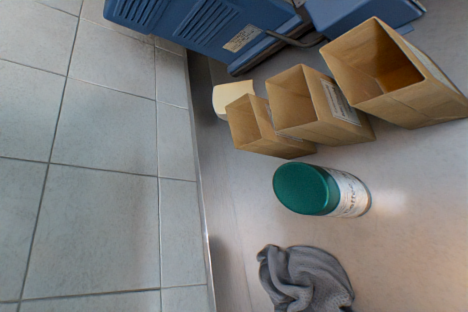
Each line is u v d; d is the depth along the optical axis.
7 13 0.474
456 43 0.249
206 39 0.460
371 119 0.305
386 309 0.259
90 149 0.425
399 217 0.264
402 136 0.274
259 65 0.502
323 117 0.253
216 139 0.557
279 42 0.433
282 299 0.345
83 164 0.407
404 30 0.289
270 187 0.421
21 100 0.408
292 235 0.369
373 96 0.270
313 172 0.273
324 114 0.257
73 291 0.323
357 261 0.290
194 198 0.479
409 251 0.252
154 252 0.395
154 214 0.425
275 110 0.309
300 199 0.282
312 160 0.363
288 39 0.402
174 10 0.405
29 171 0.364
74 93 0.461
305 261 0.330
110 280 0.348
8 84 0.410
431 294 0.233
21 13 0.489
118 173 0.429
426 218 0.245
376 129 0.298
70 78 0.473
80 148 0.418
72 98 0.455
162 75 0.601
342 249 0.306
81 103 0.459
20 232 0.325
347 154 0.322
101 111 0.471
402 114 0.233
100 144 0.438
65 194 0.373
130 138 0.473
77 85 0.473
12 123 0.384
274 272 0.355
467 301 0.213
